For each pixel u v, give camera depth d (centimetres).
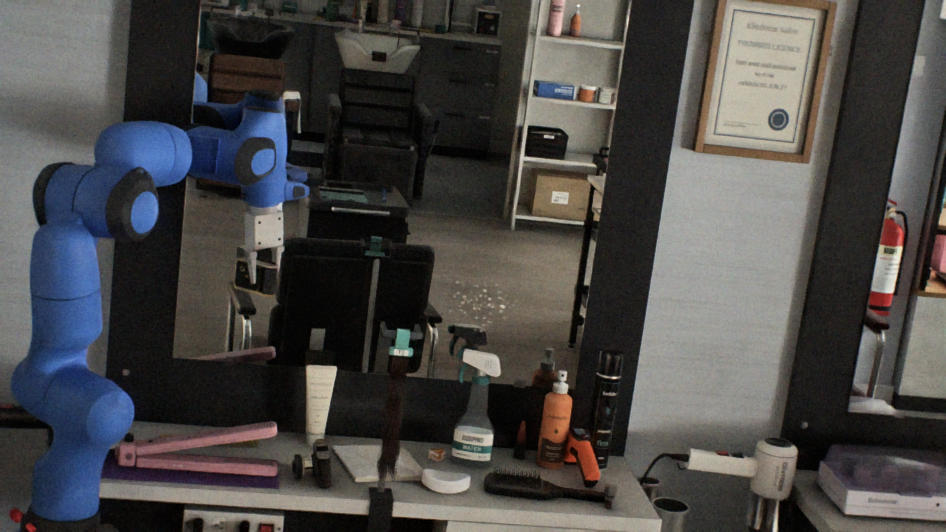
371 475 298.3
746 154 317.3
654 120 312.4
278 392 316.4
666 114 312.4
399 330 278.0
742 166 320.3
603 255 318.3
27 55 295.6
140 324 309.0
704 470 321.0
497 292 316.5
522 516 294.4
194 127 286.7
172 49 296.2
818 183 323.5
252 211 295.0
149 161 254.4
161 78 297.3
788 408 333.1
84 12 295.0
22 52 295.4
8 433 314.0
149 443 289.2
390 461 284.7
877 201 323.3
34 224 304.0
